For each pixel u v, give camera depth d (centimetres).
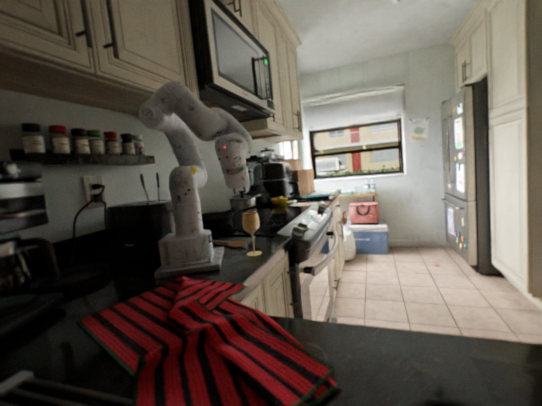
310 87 372.0
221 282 65.1
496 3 208.5
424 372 32.6
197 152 89.3
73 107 94.3
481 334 171.6
